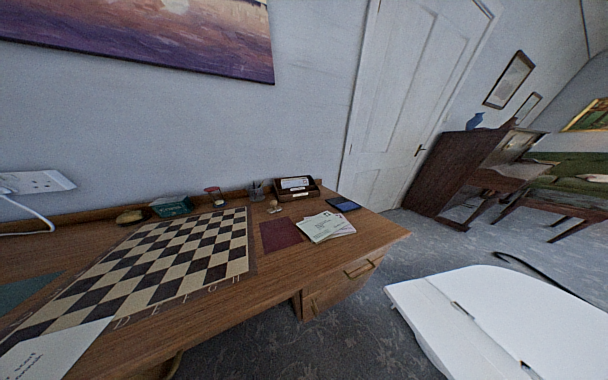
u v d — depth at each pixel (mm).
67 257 326
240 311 216
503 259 911
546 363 298
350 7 472
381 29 551
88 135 385
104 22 297
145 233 411
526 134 1149
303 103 578
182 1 322
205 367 492
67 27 283
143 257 323
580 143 1863
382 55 609
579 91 1791
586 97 1764
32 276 279
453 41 729
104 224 461
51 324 203
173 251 340
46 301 233
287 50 464
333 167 859
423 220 1398
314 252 331
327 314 640
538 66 1255
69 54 311
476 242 1084
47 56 302
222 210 549
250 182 675
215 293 243
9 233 413
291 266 294
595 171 1731
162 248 350
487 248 1022
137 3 300
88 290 250
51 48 298
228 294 241
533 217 1428
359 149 871
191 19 340
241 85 464
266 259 313
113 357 171
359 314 638
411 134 1020
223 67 408
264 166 660
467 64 859
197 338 191
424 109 928
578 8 1027
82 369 162
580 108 1810
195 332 193
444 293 442
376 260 477
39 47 293
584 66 1731
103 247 357
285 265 297
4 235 410
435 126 1076
